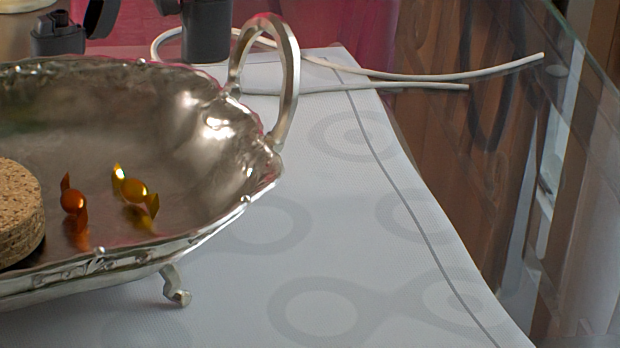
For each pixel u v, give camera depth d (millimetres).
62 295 777
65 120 919
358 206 938
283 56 836
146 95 918
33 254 822
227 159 871
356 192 952
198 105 902
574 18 2832
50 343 802
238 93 895
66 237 838
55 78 915
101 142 914
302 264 882
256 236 902
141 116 919
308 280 869
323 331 830
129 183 860
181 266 870
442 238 916
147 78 917
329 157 985
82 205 842
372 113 1038
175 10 1050
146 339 812
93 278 773
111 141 915
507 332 842
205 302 844
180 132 907
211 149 886
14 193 821
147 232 848
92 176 892
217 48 1075
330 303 852
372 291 865
